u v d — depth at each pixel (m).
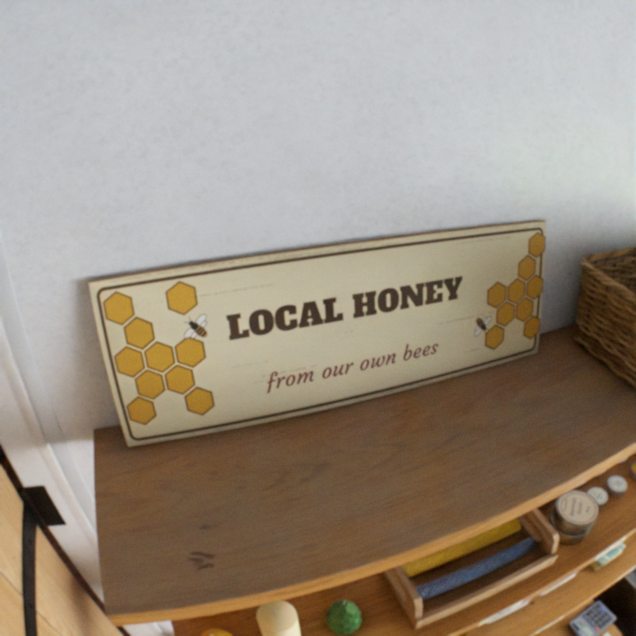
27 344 0.395
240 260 0.446
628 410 0.518
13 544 0.372
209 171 0.408
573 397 0.544
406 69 0.434
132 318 0.419
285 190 0.443
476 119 0.486
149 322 0.426
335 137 0.439
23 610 0.323
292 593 0.336
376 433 0.494
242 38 0.366
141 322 0.423
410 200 0.498
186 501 0.397
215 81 0.375
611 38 0.504
